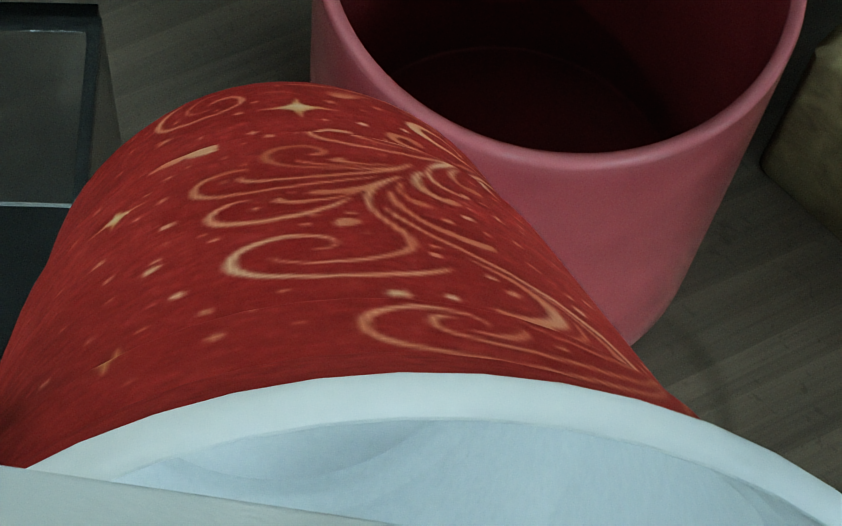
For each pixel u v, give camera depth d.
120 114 0.402
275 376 0.103
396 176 0.155
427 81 0.397
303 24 0.408
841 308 0.377
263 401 0.093
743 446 0.094
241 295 0.126
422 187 0.153
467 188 0.161
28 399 0.130
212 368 0.111
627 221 0.305
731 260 0.382
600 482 0.174
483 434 0.204
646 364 0.375
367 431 0.214
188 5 0.411
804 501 0.094
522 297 0.129
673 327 0.378
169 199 0.156
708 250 0.384
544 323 0.125
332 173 0.153
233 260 0.134
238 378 0.105
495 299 0.126
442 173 0.162
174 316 0.126
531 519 0.186
